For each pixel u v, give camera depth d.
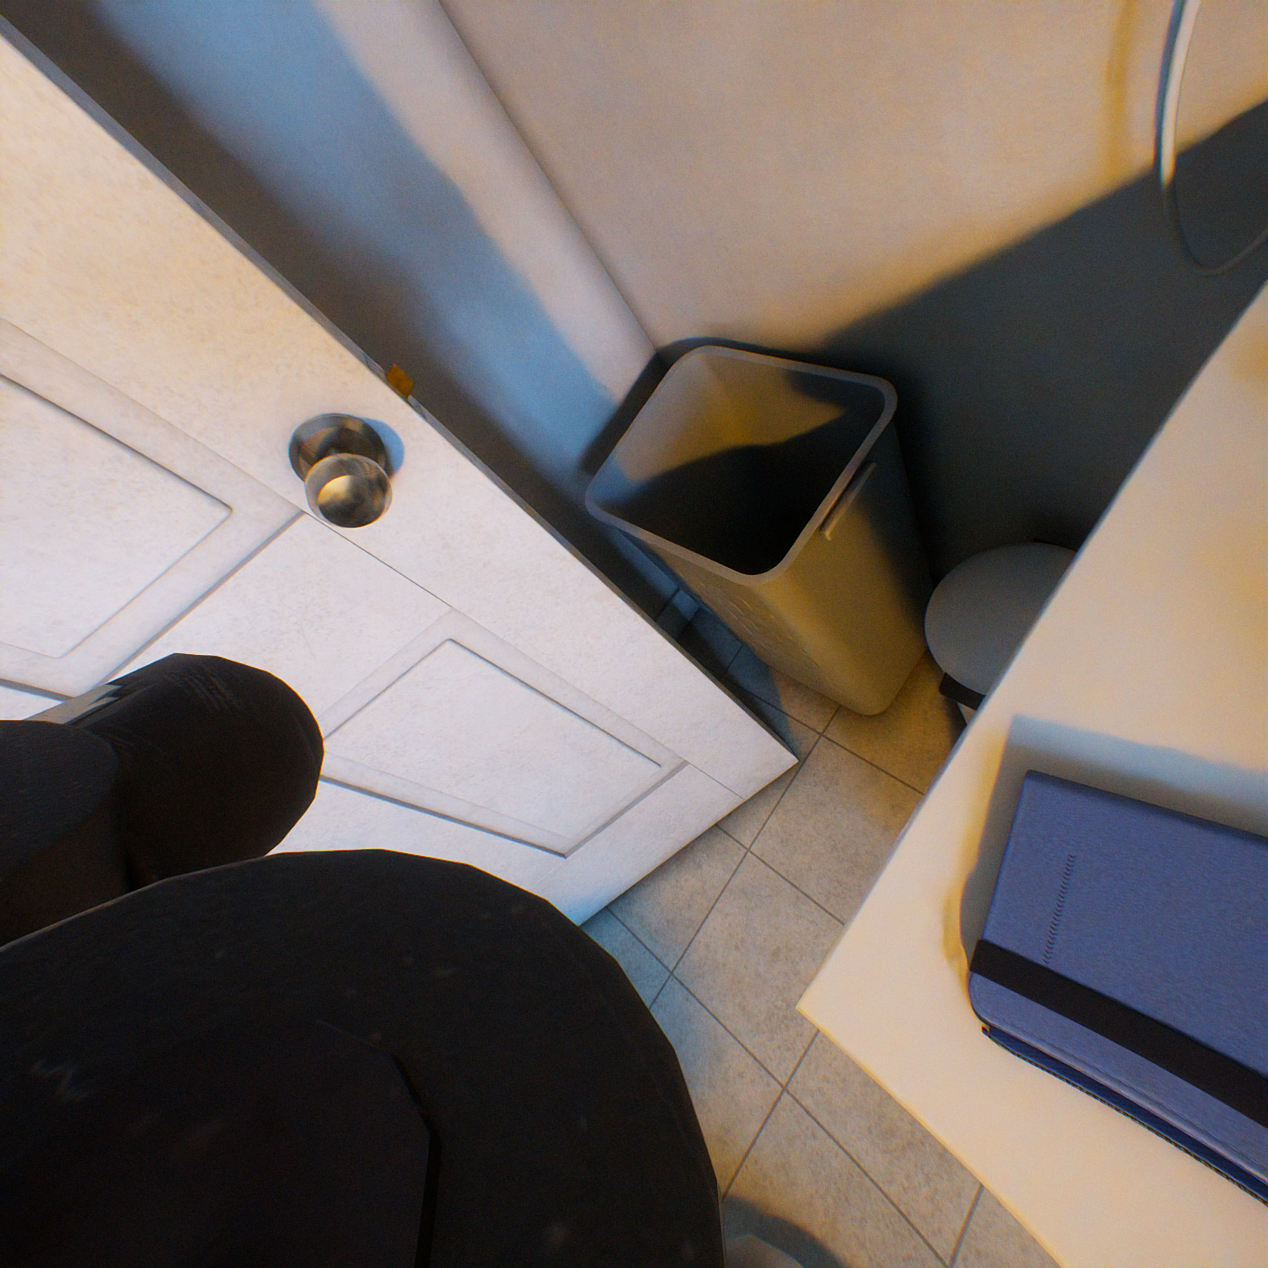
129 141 0.407
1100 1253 0.250
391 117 0.801
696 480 1.119
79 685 0.588
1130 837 0.277
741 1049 1.099
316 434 0.513
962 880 0.306
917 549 1.028
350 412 0.522
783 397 0.973
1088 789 0.290
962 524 1.063
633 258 0.978
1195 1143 0.247
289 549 0.573
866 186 0.650
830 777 1.211
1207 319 0.577
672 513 1.110
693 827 1.231
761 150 0.687
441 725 0.789
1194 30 0.454
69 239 0.407
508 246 0.940
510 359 1.000
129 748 0.073
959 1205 0.920
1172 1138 0.248
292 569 0.586
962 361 0.768
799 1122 1.026
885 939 0.310
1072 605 0.334
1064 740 0.311
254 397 0.489
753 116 0.660
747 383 1.000
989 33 0.499
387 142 0.806
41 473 0.474
